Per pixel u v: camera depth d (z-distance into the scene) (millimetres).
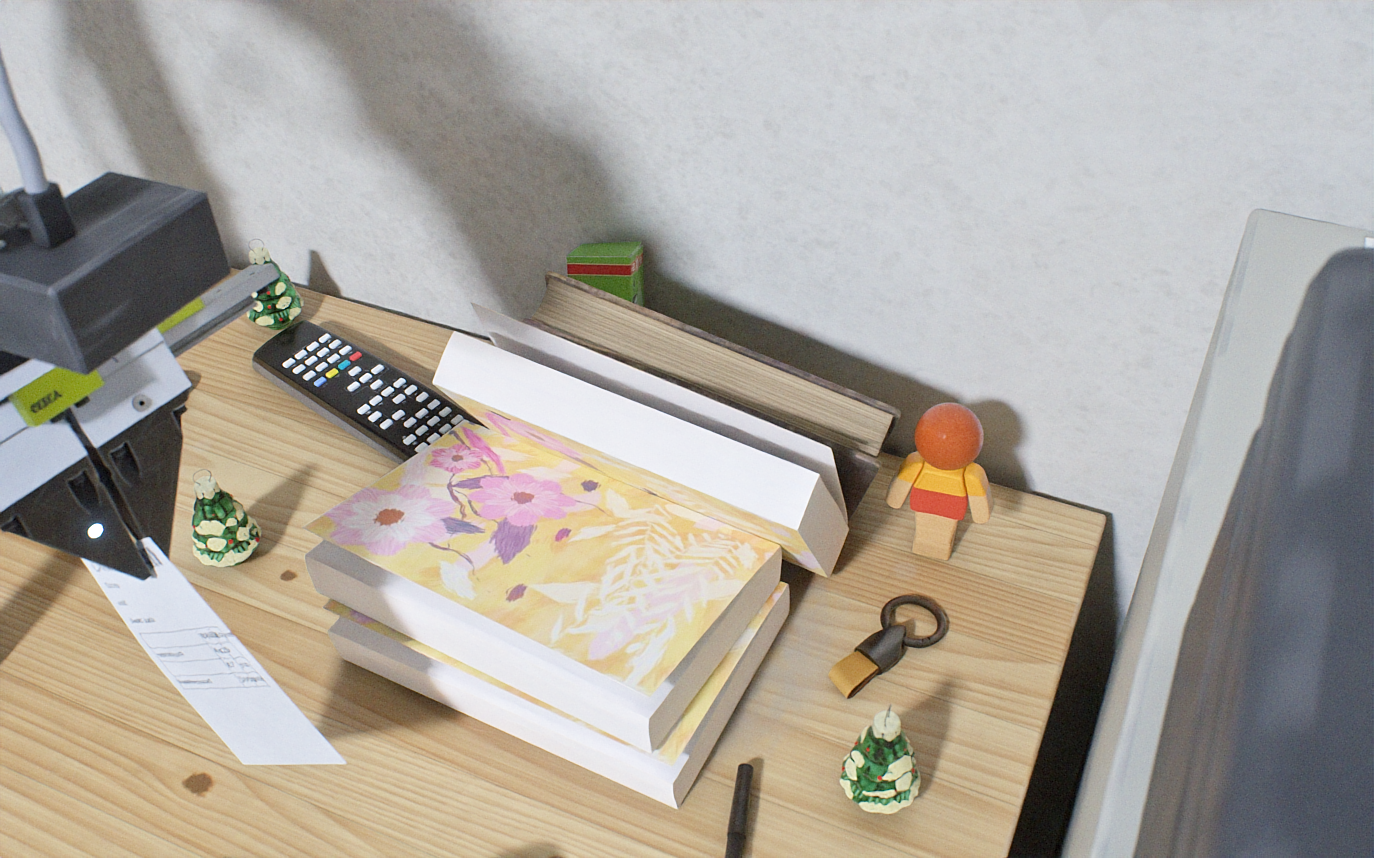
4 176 1037
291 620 735
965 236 709
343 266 937
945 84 658
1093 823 432
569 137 778
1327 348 302
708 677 653
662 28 704
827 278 766
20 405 474
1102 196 662
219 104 883
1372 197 607
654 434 641
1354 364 295
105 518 516
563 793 654
